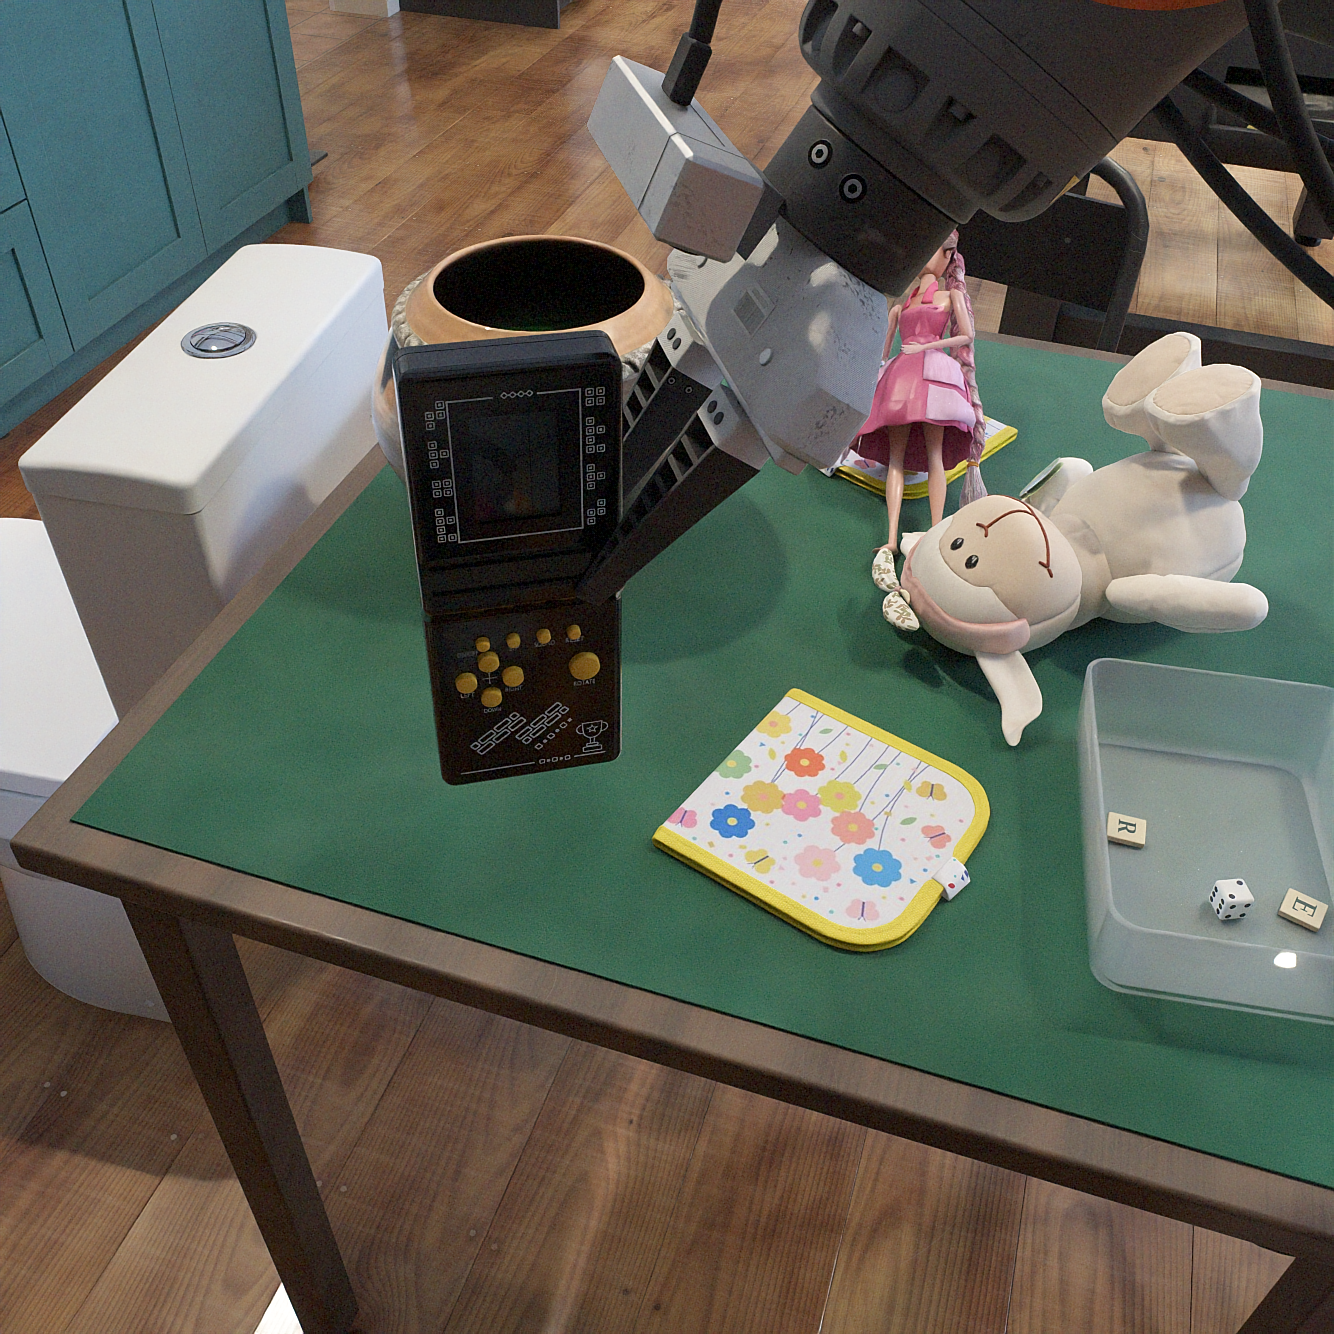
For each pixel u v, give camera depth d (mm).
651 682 828
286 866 712
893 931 678
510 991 658
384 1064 1444
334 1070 1437
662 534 446
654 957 672
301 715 799
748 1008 650
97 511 899
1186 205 3294
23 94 2156
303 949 692
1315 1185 588
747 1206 1332
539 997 655
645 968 667
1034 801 759
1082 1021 648
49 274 2306
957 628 808
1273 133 433
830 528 957
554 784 761
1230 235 3162
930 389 935
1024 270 1511
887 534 952
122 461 876
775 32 4305
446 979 665
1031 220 1473
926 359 954
